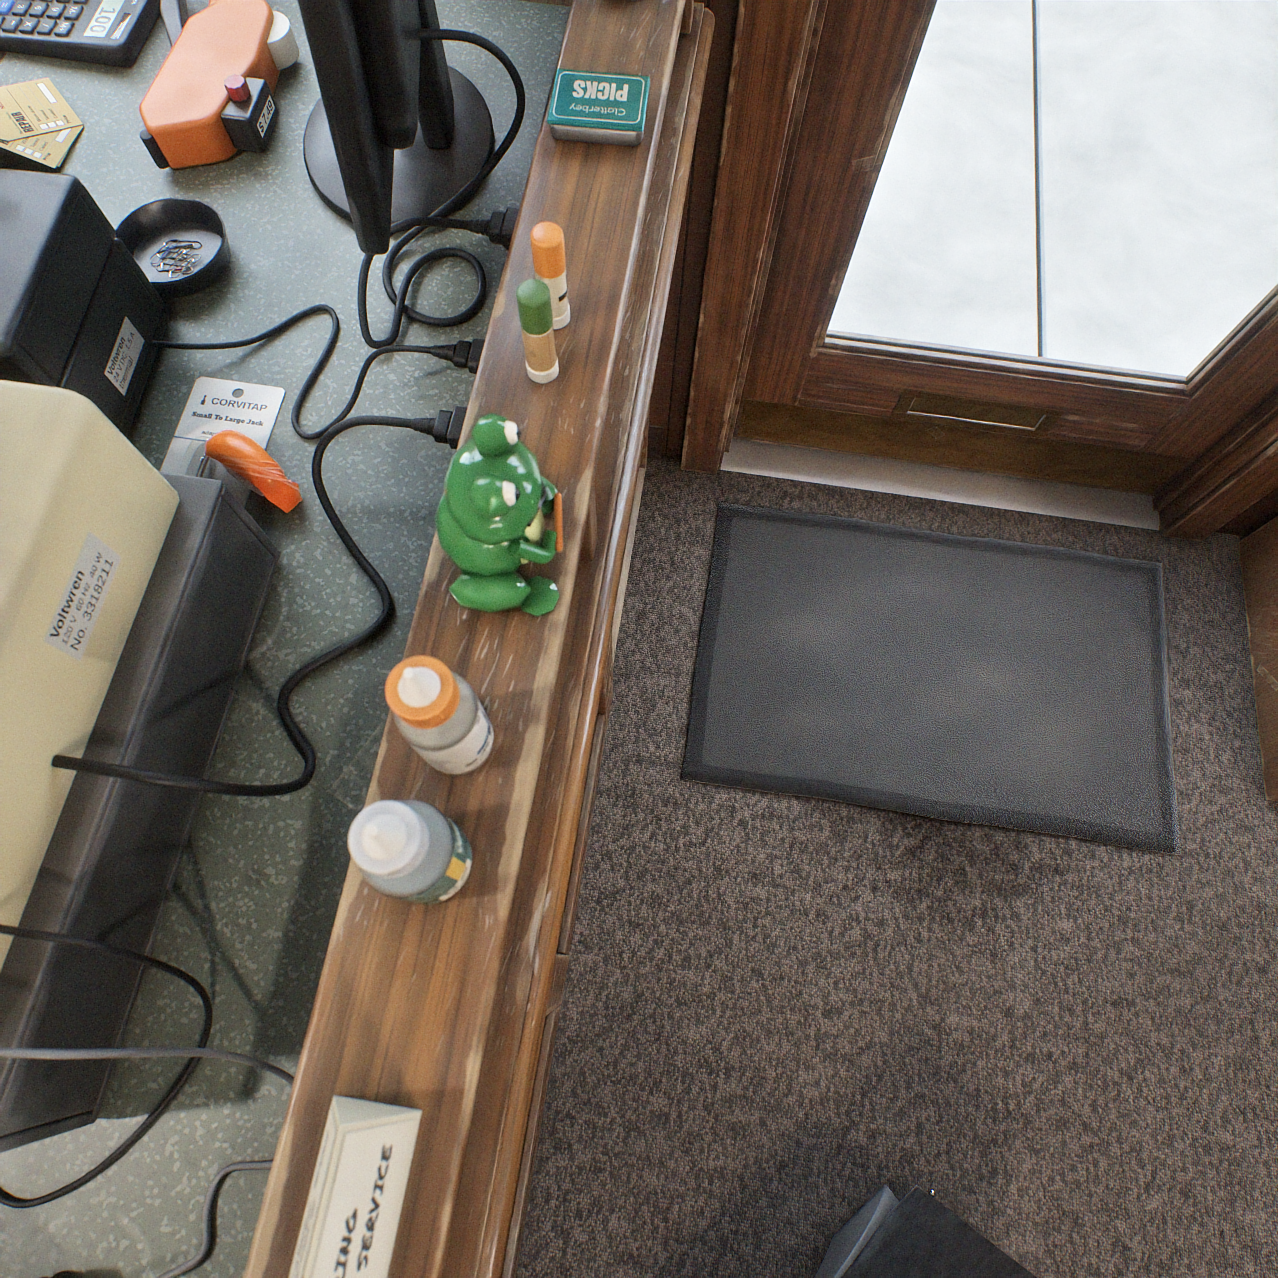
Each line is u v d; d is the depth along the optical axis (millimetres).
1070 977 1383
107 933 465
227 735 566
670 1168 1283
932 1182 1281
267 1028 505
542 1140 1293
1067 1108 1318
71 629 431
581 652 591
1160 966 1391
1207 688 1557
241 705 573
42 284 535
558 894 543
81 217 563
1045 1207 1272
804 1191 1275
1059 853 1451
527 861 542
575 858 1243
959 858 1446
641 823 1459
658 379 1487
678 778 1486
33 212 543
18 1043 408
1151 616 1599
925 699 1536
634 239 552
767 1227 1259
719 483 1691
